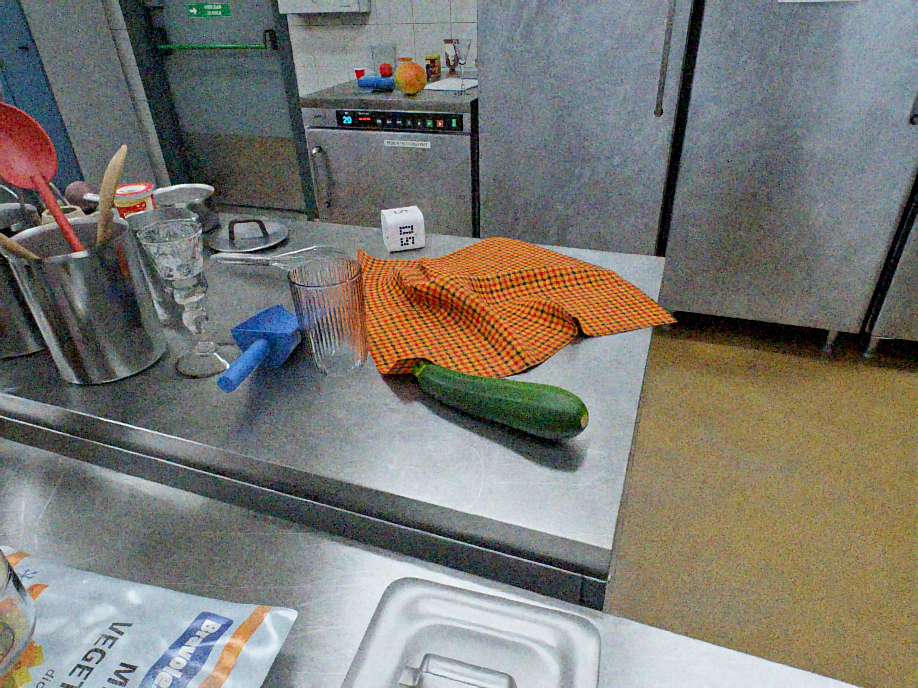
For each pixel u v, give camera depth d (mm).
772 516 1643
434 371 631
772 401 2071
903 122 1801
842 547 1547
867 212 1953
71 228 700
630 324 767
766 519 1635
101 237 640
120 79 3696
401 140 2397
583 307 810
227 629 439
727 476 1777
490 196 2384
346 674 442
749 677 434
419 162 2418
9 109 685
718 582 1474
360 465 566
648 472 1804
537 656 451
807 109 1869
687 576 1492
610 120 2086
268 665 427
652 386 2172
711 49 1879
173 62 3728
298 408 646
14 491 626
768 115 1914
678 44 1903
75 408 662
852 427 1940
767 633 1358
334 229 1105
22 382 710
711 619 1392
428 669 416
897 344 2342
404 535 559
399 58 2889
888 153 1853
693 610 1413
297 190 3881
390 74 2602
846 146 1882
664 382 2190
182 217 893
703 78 1925
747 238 2125
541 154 2229
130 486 626
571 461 559
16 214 784
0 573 379
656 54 1938
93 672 400
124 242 668
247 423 627
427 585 502
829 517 1632
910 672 1271
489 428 605
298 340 719
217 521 580
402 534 559
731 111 1944
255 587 515
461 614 482
